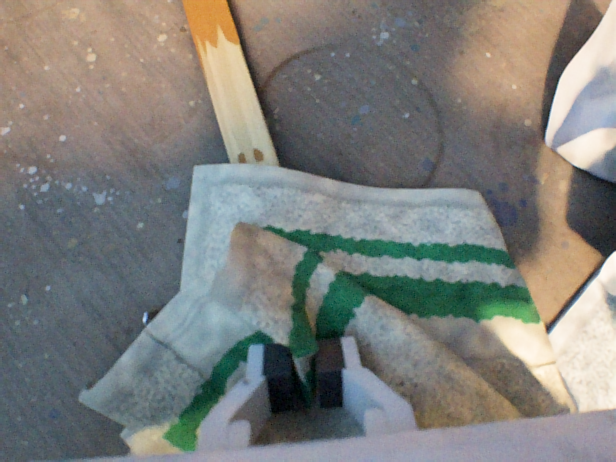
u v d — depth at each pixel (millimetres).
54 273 175
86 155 190
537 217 206
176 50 210
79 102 197
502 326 171
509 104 223
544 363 168
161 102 201
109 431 161
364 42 223
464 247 178
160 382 136
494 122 219
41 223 180
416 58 224
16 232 178
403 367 133
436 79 222
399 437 94
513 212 206
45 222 180
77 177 187
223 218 176
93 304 174
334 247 172
